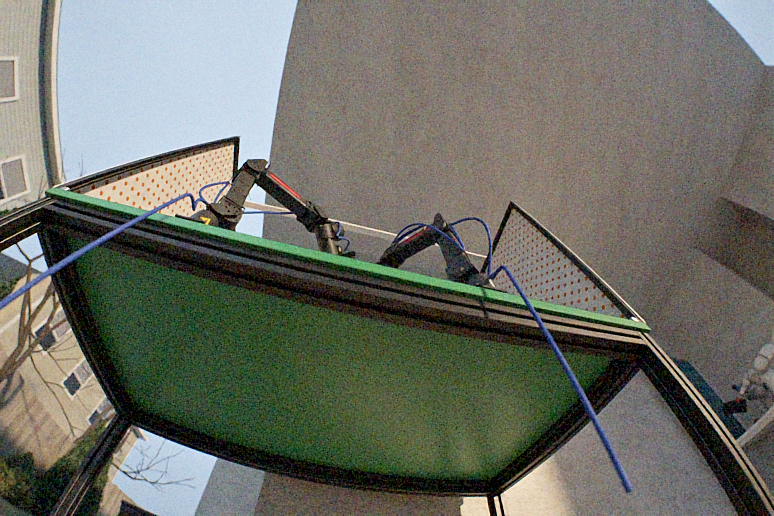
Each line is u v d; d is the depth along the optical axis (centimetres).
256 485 211.5
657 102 179.9
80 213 42.4
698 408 33.2
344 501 86.3
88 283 52.8
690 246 239.6
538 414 67.0
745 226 215.4
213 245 44.7
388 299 44.3
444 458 78.3
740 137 178.3
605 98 185.3
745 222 215.7
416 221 242.7
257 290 44.6
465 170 221.2
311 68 189.4
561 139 204.3
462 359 56.9
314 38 179.1
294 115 205.7
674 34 150.1
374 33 177.1
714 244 236.2
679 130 187.5
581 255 251.0
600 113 191.3
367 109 202.9
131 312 55.8
